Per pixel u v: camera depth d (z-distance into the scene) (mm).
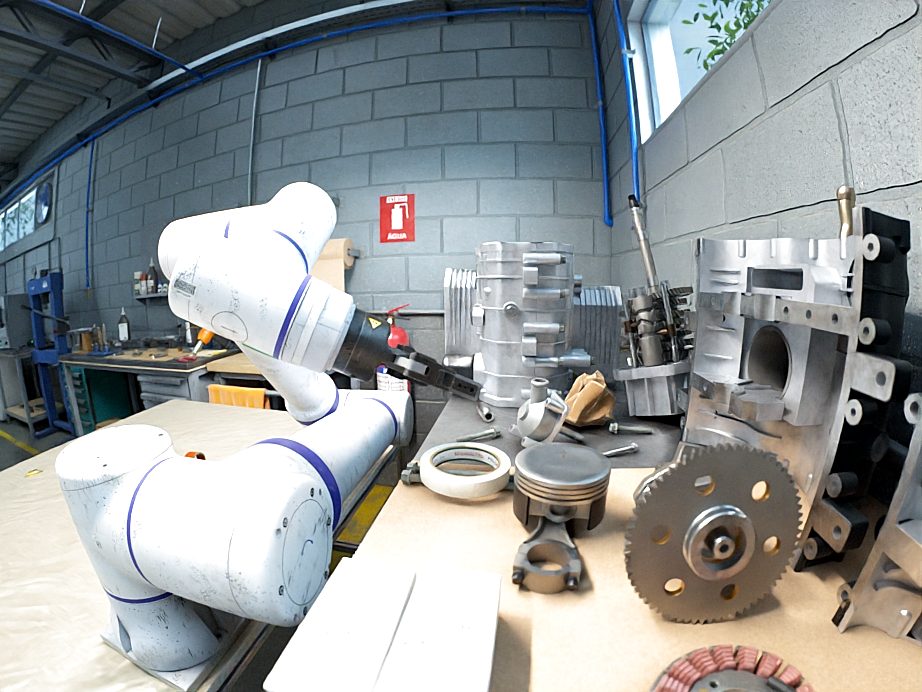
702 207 832
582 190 1841
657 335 592
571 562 270
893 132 225
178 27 1817
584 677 181
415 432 2238
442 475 398
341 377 2245
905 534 120
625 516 356
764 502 199
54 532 495
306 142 2011
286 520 302
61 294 2298
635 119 1278
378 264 2083
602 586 262
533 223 1916
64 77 1761
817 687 118
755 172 570
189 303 333
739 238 669
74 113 2271
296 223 426
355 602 207
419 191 1973
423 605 208
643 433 571
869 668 108
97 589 405
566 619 233
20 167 2561
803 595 197
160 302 2396
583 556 302
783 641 164
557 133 1801
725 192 709
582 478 316
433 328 2105
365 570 238
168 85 2010
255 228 397
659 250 1175
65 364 1885
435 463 451
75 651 275
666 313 583
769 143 504
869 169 285
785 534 191
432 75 1831
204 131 2094
